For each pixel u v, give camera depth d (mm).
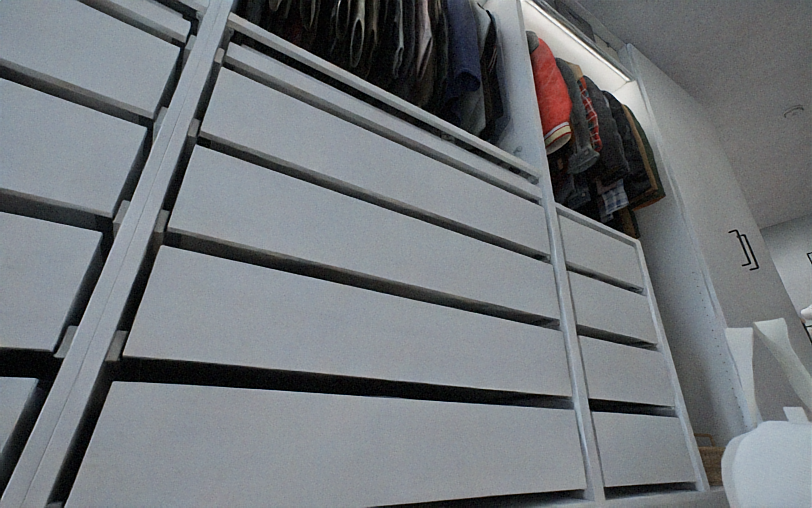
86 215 599
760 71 2750
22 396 455
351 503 602
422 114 1046
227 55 775
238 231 658
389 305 771
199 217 631
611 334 1251
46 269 505
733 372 1538
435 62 1356
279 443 577
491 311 1033
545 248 1138
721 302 1667
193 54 729
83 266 526
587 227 1321
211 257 619
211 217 642
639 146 1813
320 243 737
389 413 689
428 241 892
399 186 905
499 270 991
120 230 561
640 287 1382
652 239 1932
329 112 919
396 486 649
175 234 628
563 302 1086
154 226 608
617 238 1444
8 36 581
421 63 1286
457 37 1393
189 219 622
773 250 4619
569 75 1739
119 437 485
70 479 590
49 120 568
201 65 730
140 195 592
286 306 657
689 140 2322
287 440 584
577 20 2245
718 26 2452
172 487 495
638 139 1840
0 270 483
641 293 1410
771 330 907
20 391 455
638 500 959
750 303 1855
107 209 565
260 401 583
